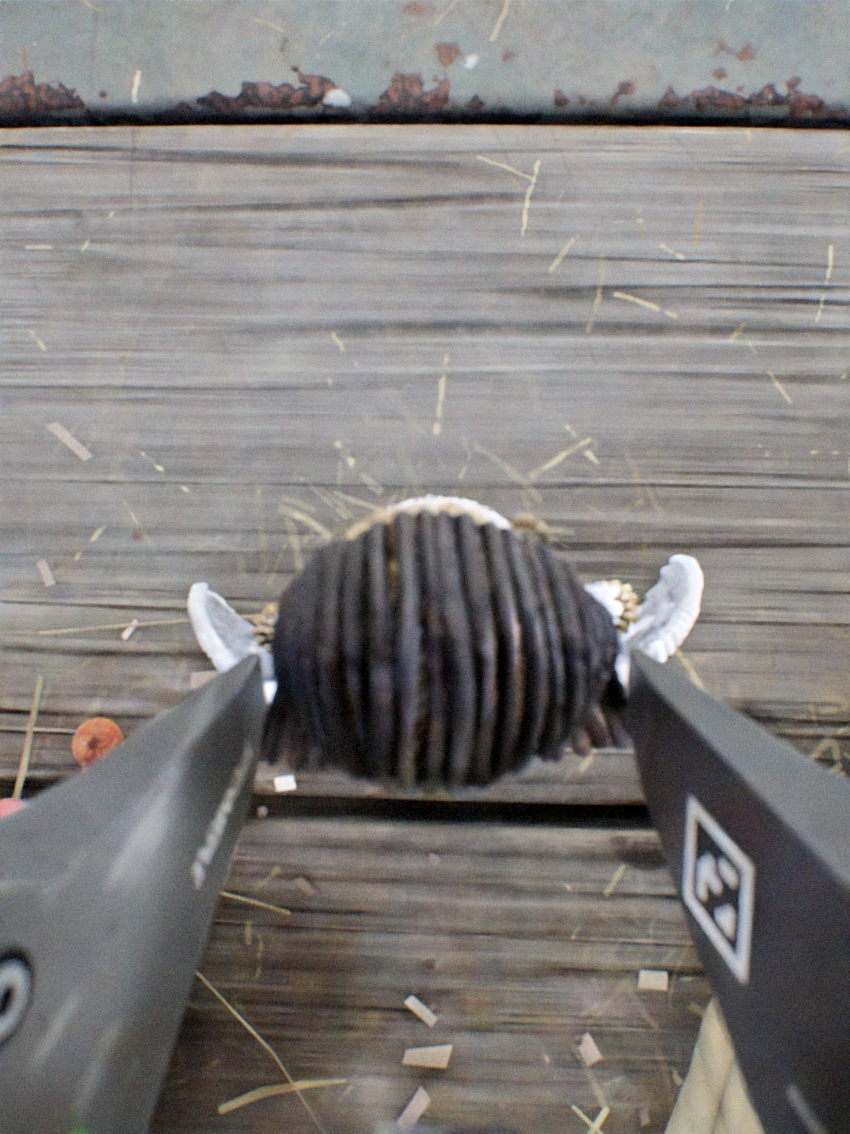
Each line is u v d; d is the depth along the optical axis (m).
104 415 0.210
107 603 0.211
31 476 0.211
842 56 0.202
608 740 0.206
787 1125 0.081
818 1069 0.075
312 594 0.096
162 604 0.210
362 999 0.208
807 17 0.202
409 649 0.088
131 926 0.084
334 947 0.208
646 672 0.113
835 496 0.203
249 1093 0.207
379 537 0.095
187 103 0.209
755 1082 0.088
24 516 0.211
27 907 0.066
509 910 0.206
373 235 0.207
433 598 0.090
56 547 0.211
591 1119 0.206
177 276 0.209
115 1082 0.082
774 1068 0.083
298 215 0.208
